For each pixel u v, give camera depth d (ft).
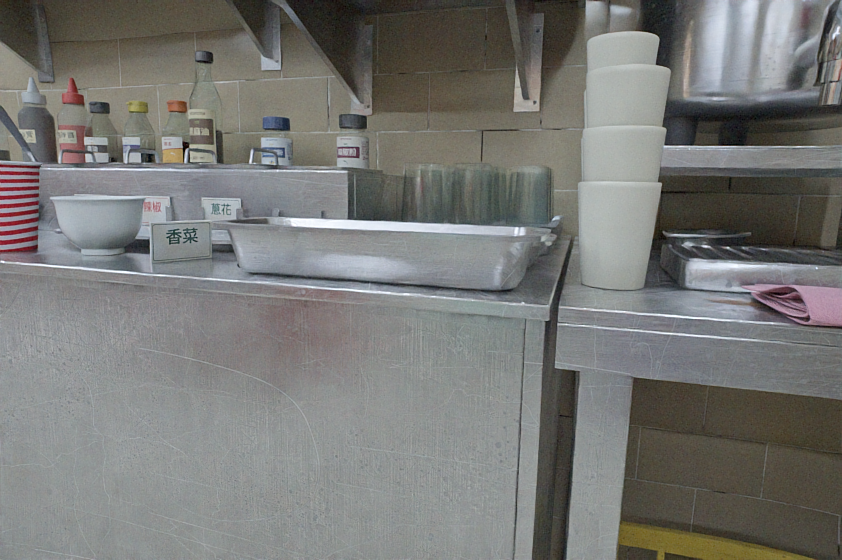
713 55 1.806
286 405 1.557
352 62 3.106
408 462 1.466
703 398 2.979
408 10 3.124
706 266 1.387
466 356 1.373
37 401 1.863
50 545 1.942
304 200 2.261
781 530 2.959
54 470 1.887
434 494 1.457
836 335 1.044
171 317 1.634
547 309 1.203
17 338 1.847
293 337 1.517
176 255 1.750
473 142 3.147
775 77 1.706
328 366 1.497
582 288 1.409
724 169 2.649
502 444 1.378
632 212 1.339
